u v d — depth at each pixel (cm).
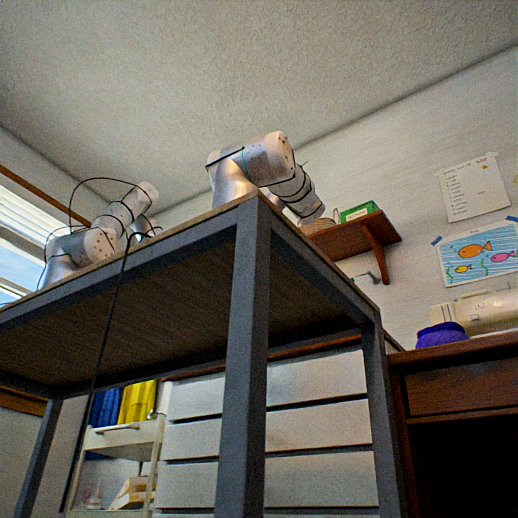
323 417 115.9
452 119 194.5
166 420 150.1
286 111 228.4
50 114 236.1
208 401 141.0
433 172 186.3
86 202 279.2
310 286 84.6
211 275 82.7
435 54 199.2
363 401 111.8
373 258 182.2
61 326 105.3
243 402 47.0
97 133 245.8
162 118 235.3
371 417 80.3
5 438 198.6
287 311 93.9
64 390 144.7
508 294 121.9
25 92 225.0
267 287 57.5
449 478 100.1
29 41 201.8
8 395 203.9
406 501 79.5
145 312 97.1
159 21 191.7
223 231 65.2
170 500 130.7
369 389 83.2
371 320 88.2
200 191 282.7
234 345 51.8
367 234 171.2
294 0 182.1
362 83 213.0
